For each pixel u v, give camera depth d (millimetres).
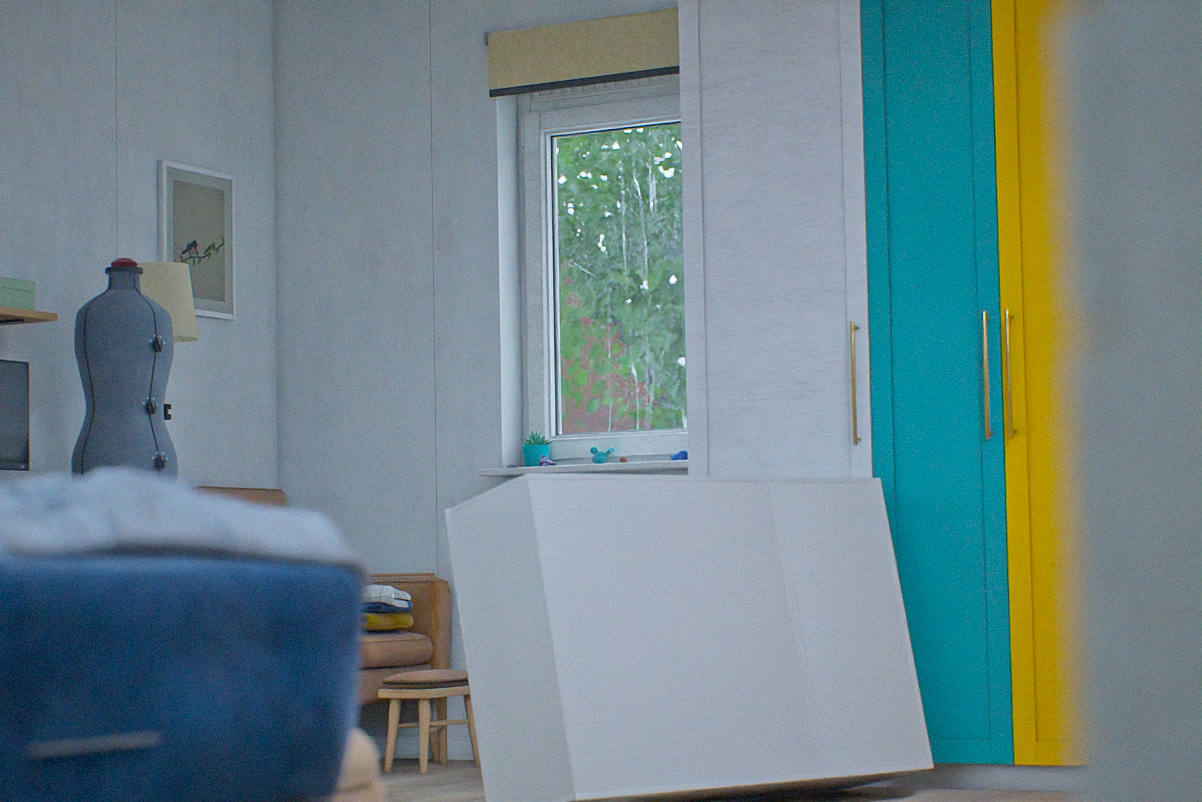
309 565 2526
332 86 8290
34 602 2138
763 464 6759
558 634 5658
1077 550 864
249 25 8300
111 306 7099
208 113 8075
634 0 7759
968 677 6447
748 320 6803
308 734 2461
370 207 8191
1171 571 848
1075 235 872
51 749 2147
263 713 2410
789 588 6134
